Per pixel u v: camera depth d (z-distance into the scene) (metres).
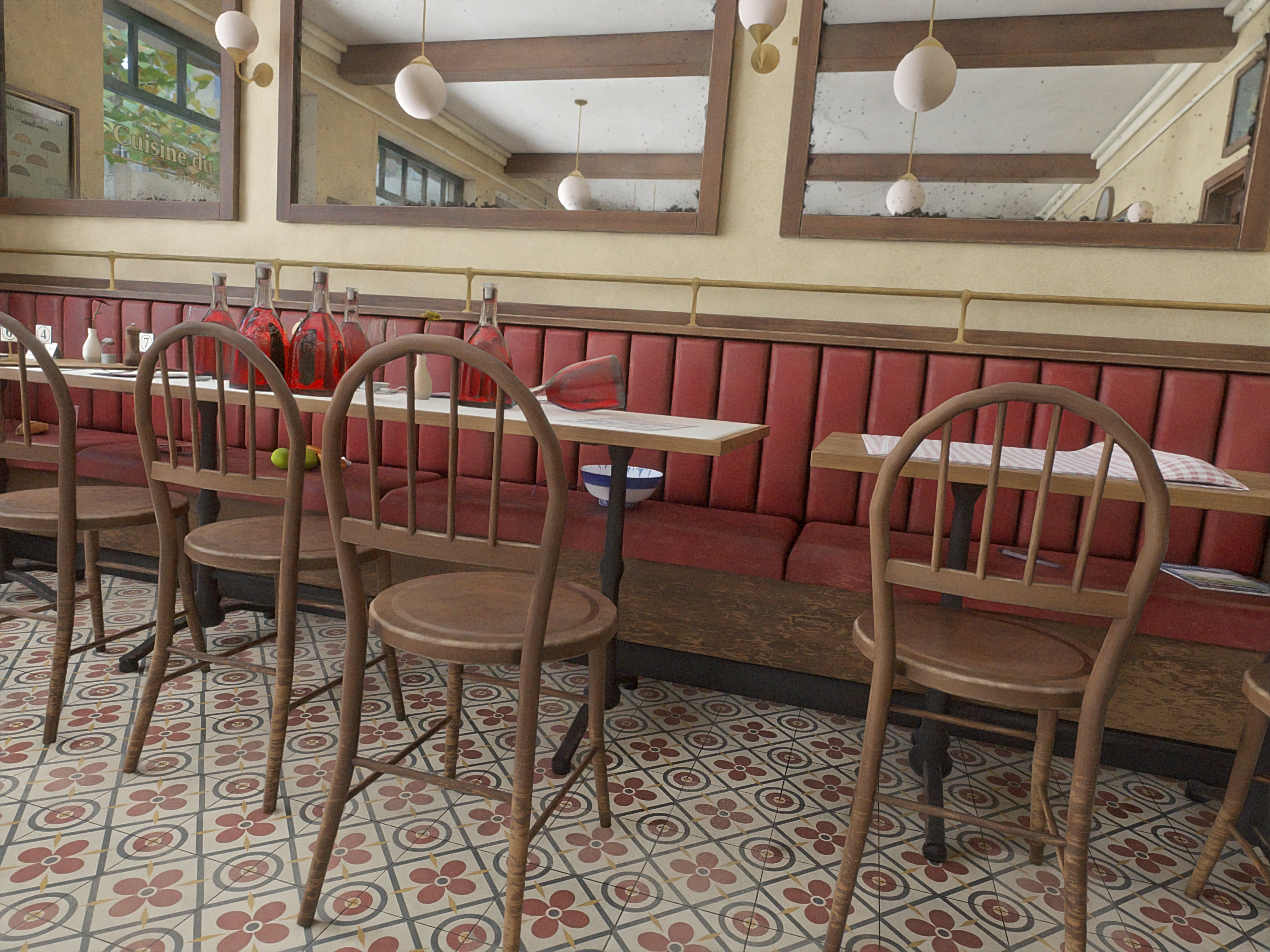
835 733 1.984
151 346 1.433
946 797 1.711
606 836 1.467
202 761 1.613
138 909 1.185
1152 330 2.230
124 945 1.113
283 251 3.027
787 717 2.056
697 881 1.357
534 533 2.222
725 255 2.549
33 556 2.887
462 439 2.746
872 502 1.154
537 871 1.349
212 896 1.225
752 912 1.289
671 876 1.365
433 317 1.951
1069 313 2.285
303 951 1.129
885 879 1.405
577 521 2.191
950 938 1.265
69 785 1.491
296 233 3.002
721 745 1.869
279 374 1.382
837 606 2.036
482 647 1.120
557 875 1.343
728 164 2.517
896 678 2.012
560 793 1.273
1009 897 1.382
